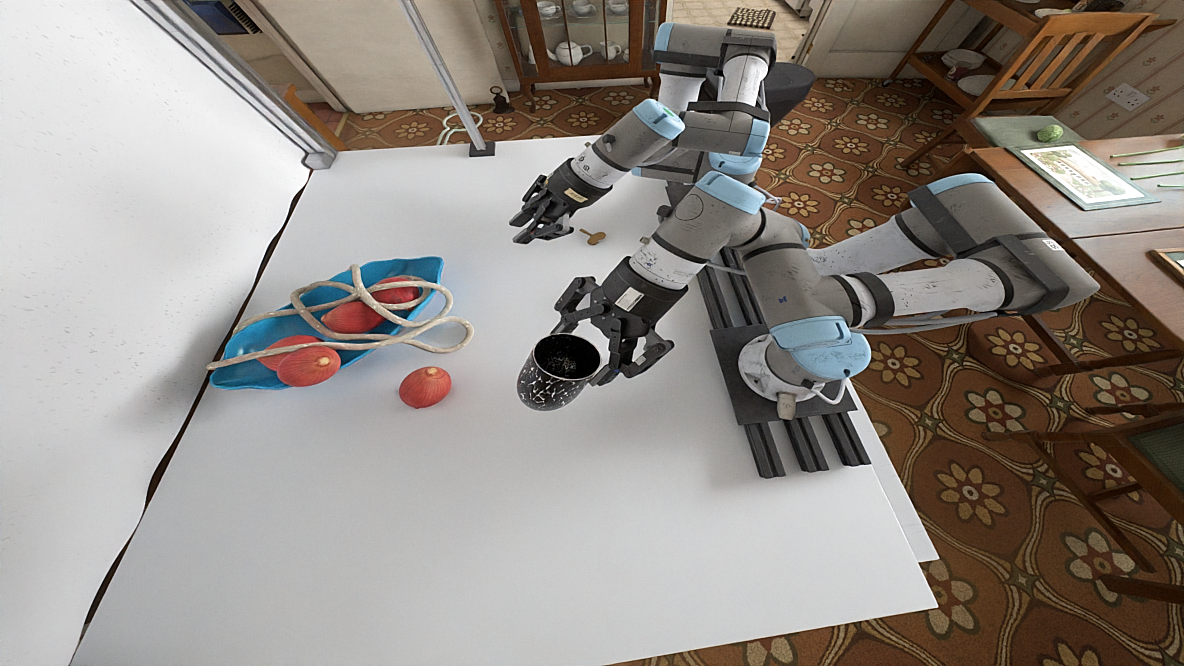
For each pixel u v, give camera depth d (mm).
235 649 470
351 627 482
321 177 972
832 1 2207
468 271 806
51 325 494
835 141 2241
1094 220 979
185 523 544
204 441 607
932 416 1328
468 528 544
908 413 1333
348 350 687
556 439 614
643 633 482
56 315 499
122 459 545
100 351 538
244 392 653
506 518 551
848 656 976
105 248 556
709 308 736
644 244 394
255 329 663
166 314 621
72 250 521
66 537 474
